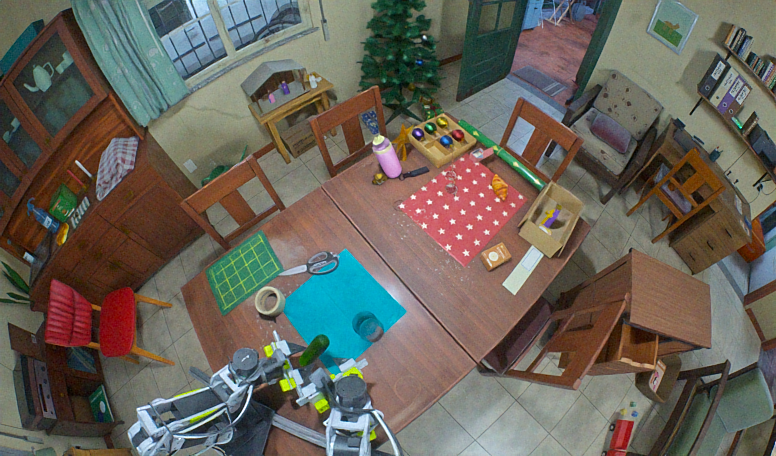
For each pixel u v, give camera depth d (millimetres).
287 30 1593
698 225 1373
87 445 651
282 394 716
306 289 886
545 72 2958
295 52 1755
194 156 1750
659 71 1373
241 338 799
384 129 1413
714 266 1587
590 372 1140
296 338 807
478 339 801
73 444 520
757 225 1391
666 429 869
